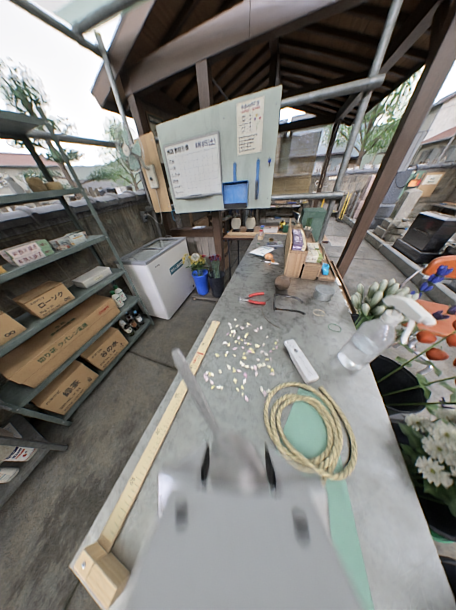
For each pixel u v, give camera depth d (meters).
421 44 1.190
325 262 0.928
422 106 0.857
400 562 0.207
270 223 4.360
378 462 0.291
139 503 0.286
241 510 0.060
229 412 0.400
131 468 0.328
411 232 2.289
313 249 0.859
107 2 0.845
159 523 0.056
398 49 1.087
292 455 0.311
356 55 1.503
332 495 0.267
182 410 0.415
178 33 1.150
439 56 0.739
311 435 0.341
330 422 0.347
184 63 1.082
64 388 1.078
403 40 1.020
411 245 2.259
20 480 0.795
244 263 1.067
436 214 1.959
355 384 0.411
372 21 1.158
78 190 0.931
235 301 0.756
